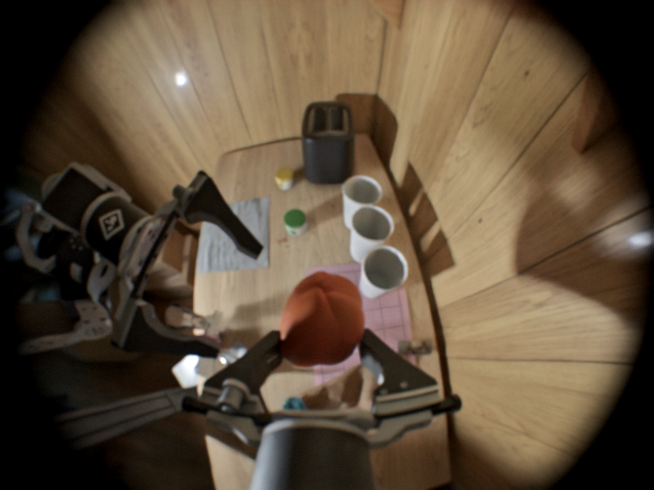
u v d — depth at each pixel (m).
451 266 0.407
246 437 0.074
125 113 0.425
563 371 0.123
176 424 0.833
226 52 0.387
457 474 0.274
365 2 0.304
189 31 0.295
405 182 0.584
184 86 0.440
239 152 0.730
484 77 0.183
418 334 0.444
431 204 0.460
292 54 0.443
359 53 0.457
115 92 0.348
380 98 0.594
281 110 0.636
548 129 0.125
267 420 0.088
